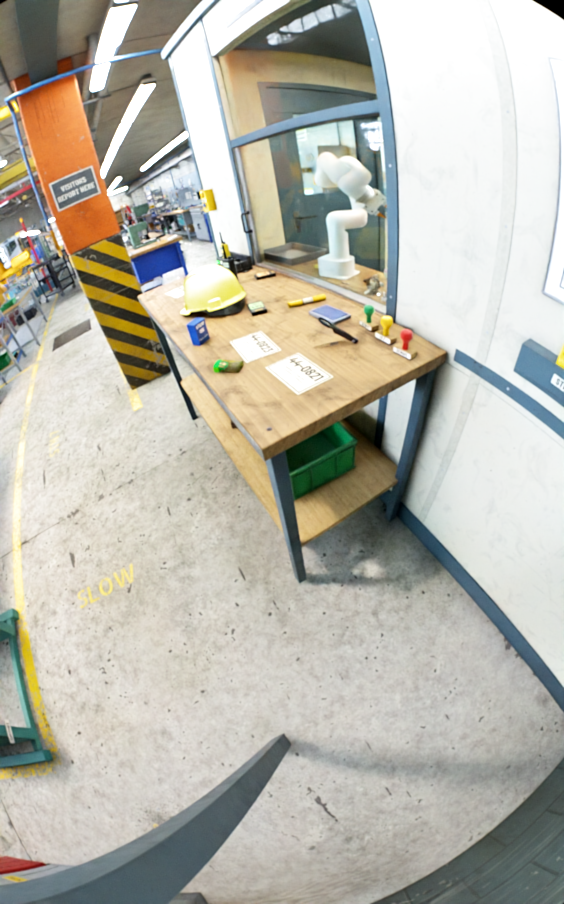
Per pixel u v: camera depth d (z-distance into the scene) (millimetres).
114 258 1797
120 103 1695
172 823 205
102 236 1646
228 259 1240
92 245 1653
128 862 93
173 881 97
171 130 3669
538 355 487
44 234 7631
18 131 837
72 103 833
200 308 1054
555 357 472
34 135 872
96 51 517
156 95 1804
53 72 531
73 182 1273
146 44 704
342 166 791
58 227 1435
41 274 7324
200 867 136
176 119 3032
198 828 200
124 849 124
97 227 1584
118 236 1705
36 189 1251
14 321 5817
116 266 1843
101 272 1814
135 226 2874
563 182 236
